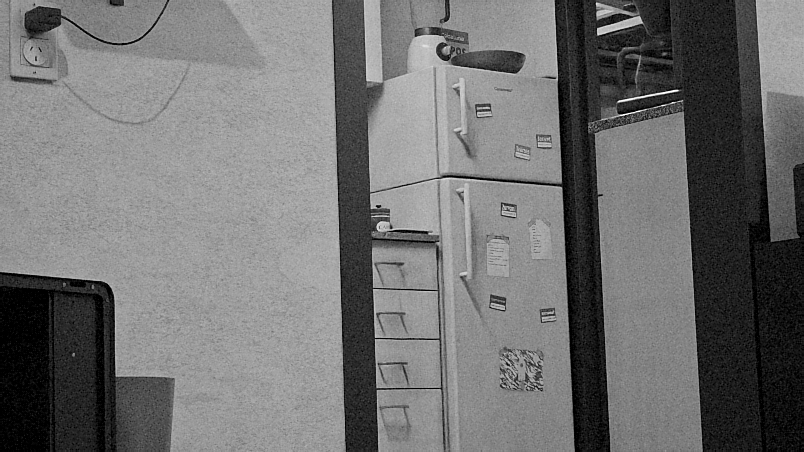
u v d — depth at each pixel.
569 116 6.556
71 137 2.584
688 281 3.790
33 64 2.547
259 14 2.818
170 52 2.706
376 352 5.944
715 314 3.537
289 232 2.803
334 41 2.901
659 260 3.862
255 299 2.747
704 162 3.581
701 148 3.590
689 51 3.630
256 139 2.785
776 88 3.589
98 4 2.639
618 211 3.972
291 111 2.834
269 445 2.731
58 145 2.569
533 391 6.290
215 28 2.763
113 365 2.184
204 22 2.751
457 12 7.127
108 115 2.626
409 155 6.347
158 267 2.647
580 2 6.650
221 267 2.716
